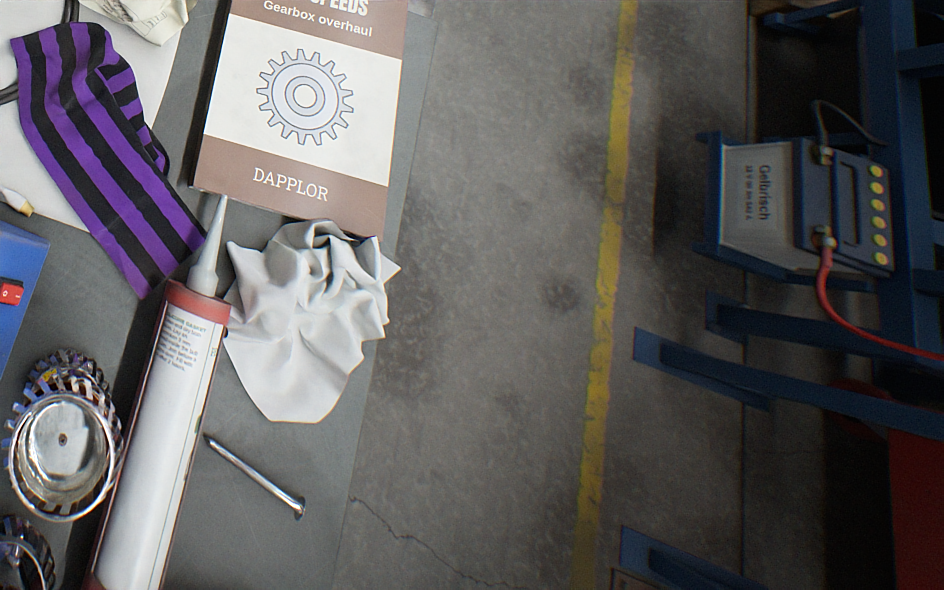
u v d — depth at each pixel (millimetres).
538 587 1213
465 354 1349
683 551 1230
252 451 438
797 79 1564
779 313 1382
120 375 453
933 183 1331
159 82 527
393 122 496
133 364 456
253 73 508
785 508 1260
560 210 1452
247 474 426
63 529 422
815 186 1152
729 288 1398
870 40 1273
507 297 1388
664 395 1326
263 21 524
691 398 1324
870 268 1105
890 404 967
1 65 531
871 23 1282
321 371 449
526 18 1613
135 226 485
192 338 416
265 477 426
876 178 1146
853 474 1281
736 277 1406
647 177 1479
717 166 1309
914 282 1079
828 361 1351
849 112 1330
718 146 1322
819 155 1160
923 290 1069
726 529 1247
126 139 496
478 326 1368
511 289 1394
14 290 406
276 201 475
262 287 429
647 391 1328
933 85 1397
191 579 413
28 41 518
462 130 1513
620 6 1627
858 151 1297
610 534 1242
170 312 432
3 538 393
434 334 1361
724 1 1635
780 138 1384
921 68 1178
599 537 1241
